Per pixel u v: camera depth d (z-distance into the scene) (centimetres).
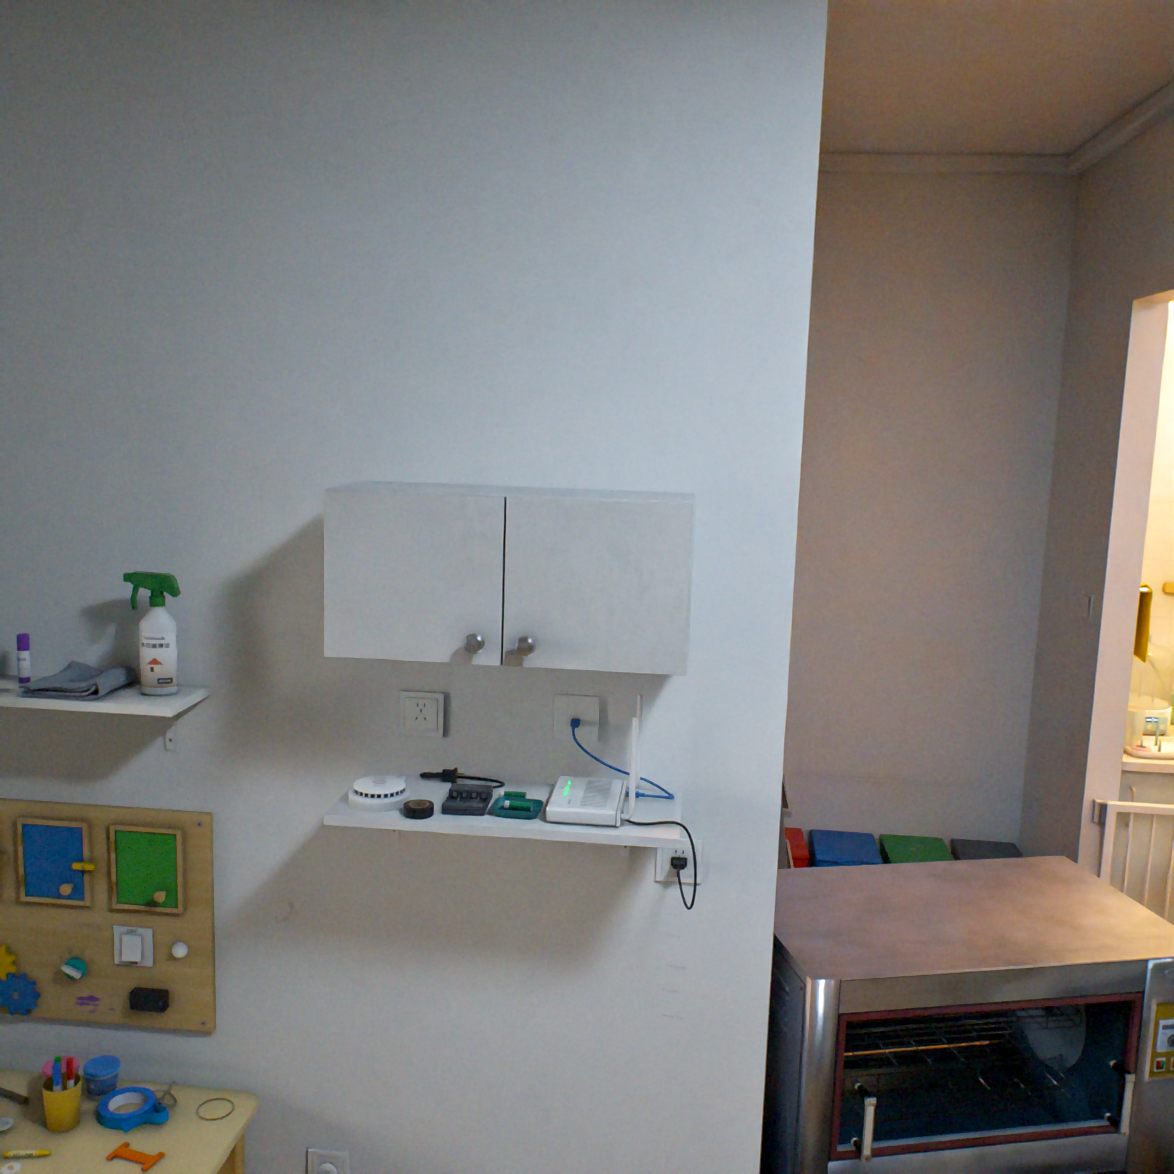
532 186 198.7
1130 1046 248.1
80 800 224.5
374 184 201.5
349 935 222.6
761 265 196.6
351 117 200.2
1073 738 359.2
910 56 280.0
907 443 397.9
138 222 206.9
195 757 220.6
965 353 391.6
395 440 207.6
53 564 218.0
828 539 405.5
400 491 186.4
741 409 200.4
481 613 186.0
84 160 206.3
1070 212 381.7
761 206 195.2
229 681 217.7
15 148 207.3
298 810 219.9
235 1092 227.9
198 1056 229.8
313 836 220.4
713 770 210.2
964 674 407.2
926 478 398.9
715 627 206.4
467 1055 223.6
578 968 218.5
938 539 401.5
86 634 219.3
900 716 411.8
